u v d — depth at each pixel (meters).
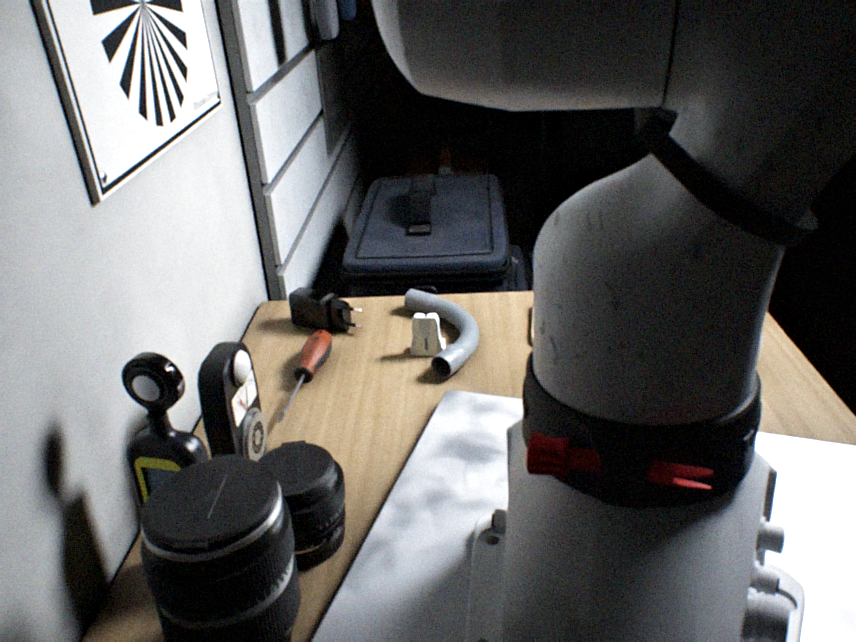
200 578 0.391
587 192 0.380
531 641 0.365
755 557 0.424
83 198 0.504
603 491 0.369
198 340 0.698
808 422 0.624
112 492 0.530
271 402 0.697
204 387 0.546
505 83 0.325
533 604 0.370
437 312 0.812
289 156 1.015
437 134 1.687
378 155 1.989
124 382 0.464
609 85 0.319
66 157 0.487
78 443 0.488
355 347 0.778
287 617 0.431
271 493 0.412
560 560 0.373
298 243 1.012
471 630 0.432
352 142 1.532
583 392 0.376
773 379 0.681
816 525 0.503
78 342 0.491
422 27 0.318
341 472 0.523
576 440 0.380
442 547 0.500
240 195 0.843
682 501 0.368
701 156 0.318
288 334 0.813
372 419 0.662
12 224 0.428
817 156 0.307
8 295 0.422
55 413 0.463
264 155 0.857
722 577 0.363
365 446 0.628
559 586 0.368
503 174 2.081
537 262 0.383
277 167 0.910
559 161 3.510
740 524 0.381
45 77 0.469
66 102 0.485
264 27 0.882
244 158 0.865
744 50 0.290
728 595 0.361
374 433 0.644
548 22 0.300
